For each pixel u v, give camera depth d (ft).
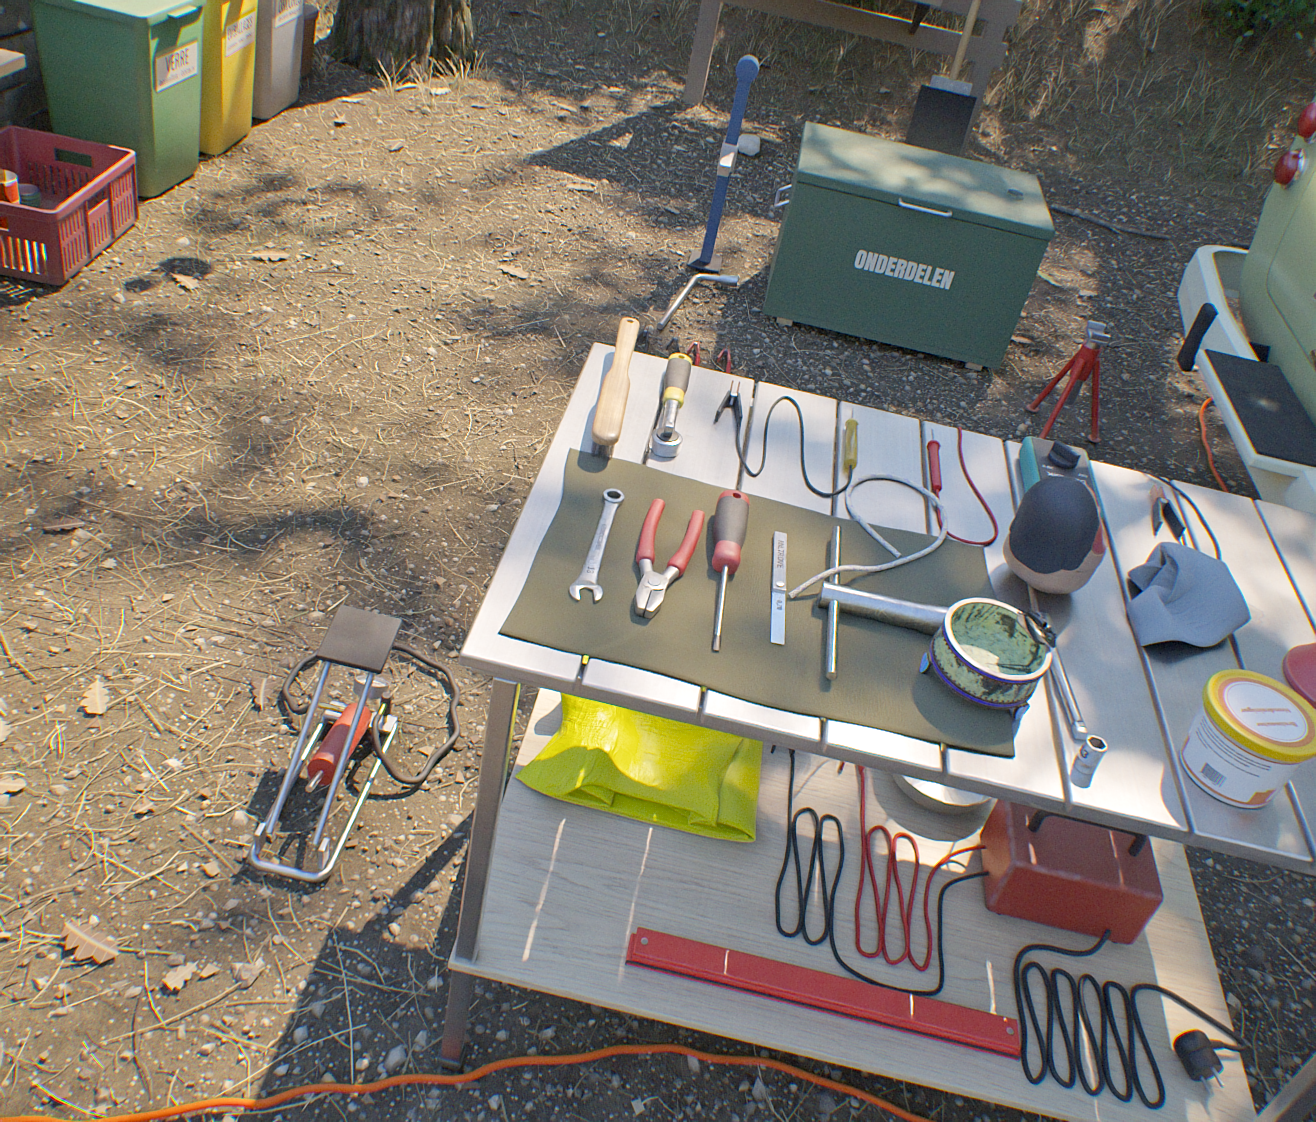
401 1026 4.575
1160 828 3.180
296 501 7.021
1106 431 9.652
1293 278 7.826
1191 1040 4.227
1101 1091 4.129
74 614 5.929
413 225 10.395
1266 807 3.295
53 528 6.409
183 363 7.981
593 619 3.392
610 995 4.079
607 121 13.607
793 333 10.078
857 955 4.392
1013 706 3.346
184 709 5.614
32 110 10.213
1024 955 4.530
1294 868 3.279
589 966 4.153
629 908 4.374
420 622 6.393
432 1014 4.620
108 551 6.378
